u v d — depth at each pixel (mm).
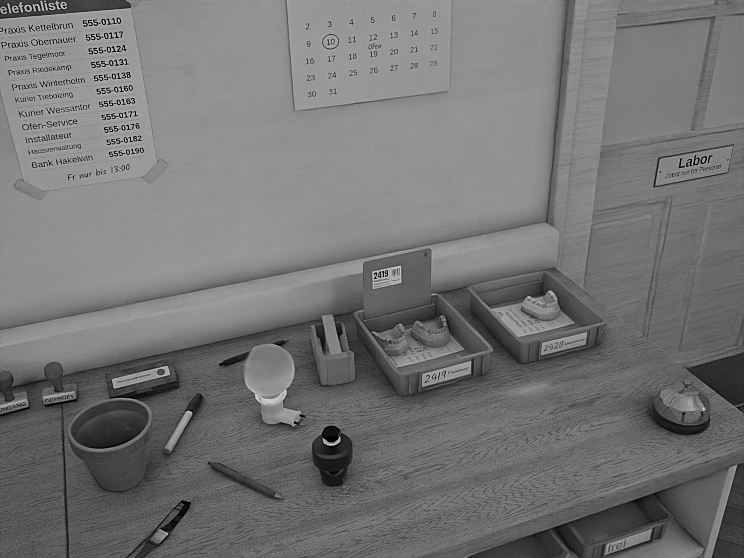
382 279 1359
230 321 1385
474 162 1512
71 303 1339
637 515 1356
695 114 1953
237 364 1332
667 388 1165
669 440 1133
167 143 1275
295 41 1272
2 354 1256
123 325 1312
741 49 1921
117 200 1287
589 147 1578
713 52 1877
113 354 1329
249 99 1292
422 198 1506
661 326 2256
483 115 1472
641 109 1891
